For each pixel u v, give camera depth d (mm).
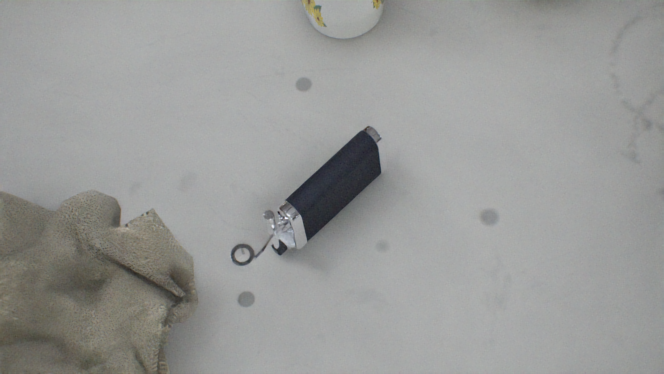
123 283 797
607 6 873
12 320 806
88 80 880
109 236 776
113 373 770
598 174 835
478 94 858
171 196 849
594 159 839
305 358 809
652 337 800
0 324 805
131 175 856
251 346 814
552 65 862
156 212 846
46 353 782
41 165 862
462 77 863
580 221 826
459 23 876
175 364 813
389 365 805
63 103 875
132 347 786
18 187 858
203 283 829
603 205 829
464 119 853
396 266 824
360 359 807
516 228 827
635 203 828
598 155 840
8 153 866
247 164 853
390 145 851
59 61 885
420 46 872
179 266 799
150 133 864
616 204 828
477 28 874
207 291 827
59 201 853
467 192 837
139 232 772
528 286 815
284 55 876
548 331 805
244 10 889
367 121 857
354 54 873
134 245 774
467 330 808
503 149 845
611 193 831
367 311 816
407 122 855
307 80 869
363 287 821
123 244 787
